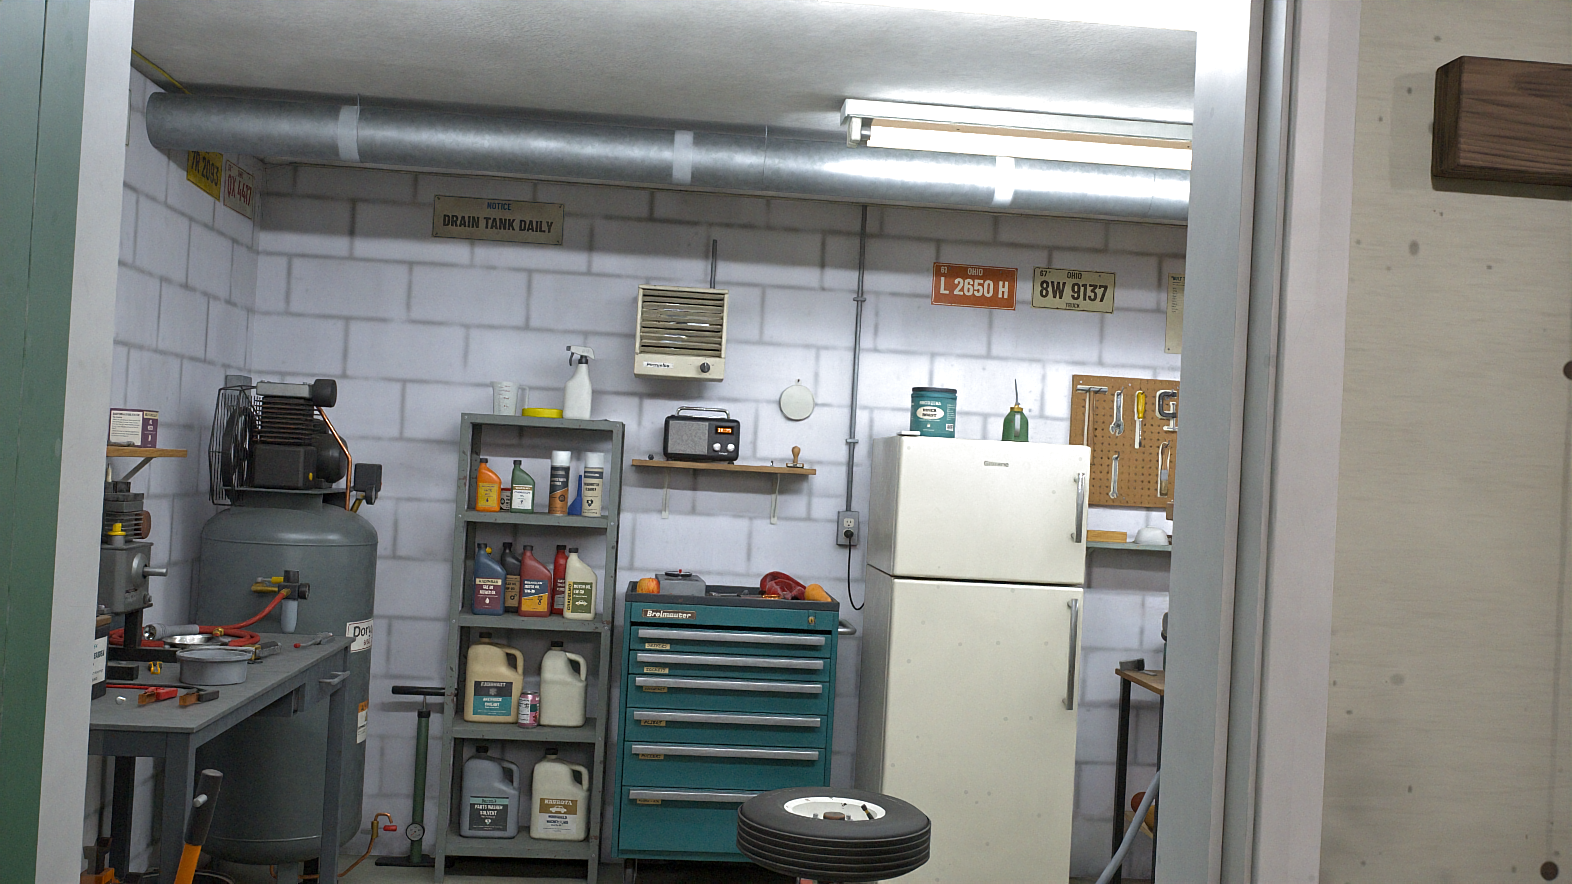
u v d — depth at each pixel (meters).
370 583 4.277
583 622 4.596
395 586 4.838
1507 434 1.153
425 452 4.852
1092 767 5.036
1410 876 1.142
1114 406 5.031
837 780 4.959
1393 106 1.147
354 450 4.832
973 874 4.338
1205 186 1.296
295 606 3.930
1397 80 1.148
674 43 3.178
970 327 5.016
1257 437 1.150
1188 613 1.280
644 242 4.922
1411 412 1.146
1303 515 1.123
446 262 4.865
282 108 3.787
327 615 4.114
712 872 4.834
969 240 5.019
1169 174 3.990
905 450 4.335
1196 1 2.521
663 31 3.094
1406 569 1.144
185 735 2.513
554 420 4.595
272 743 4.041
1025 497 4.365
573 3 2.936
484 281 4.875
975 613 4.347
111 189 1.231
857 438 4.978
